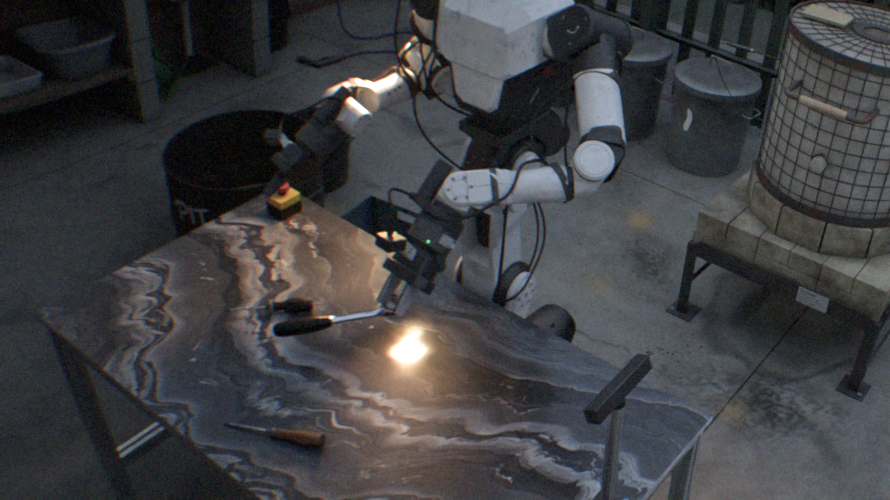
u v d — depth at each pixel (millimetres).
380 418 1683
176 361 1632
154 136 3386
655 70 4101
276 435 1553
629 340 3121
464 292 2056
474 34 1765
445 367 1846
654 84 4150
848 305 3030
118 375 1554
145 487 2083
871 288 2967
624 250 3544
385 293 1610
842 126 2818
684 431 1872
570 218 3636
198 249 1921
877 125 2811
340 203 3345
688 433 1870
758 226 3095
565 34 1743
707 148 4058
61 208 2866
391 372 1791
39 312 1618
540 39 1781
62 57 3013
